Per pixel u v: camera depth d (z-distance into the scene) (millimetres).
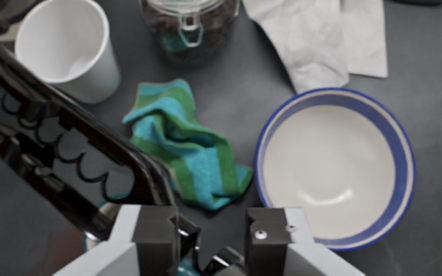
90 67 326
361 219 379
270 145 385
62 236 398
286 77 439
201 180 388
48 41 376
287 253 86
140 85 432
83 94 386
